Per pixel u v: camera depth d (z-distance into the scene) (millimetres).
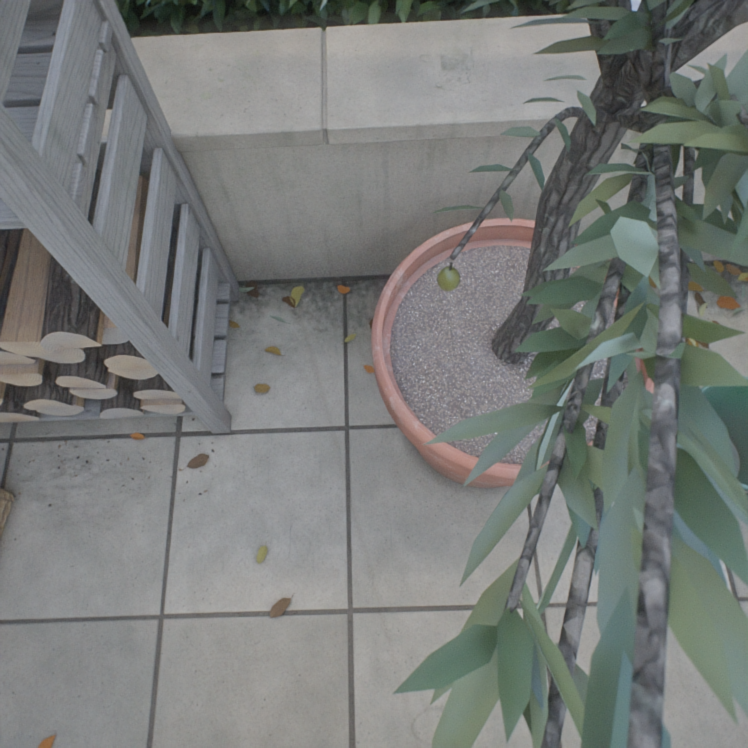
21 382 1215
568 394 1060
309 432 1461
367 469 1420
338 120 1105
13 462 1457
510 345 1021
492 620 184
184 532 1381
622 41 300
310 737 1219
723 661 97
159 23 1373
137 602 1327
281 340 1556
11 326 1028
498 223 1150
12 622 1323
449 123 1099
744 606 1280
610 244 225
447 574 1327
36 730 1241
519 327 960
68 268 796
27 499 1422
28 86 819
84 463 1451
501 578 182
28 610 1329
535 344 220
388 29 1189
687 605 108
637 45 306
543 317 255
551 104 1102
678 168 1268
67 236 733
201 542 1372
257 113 1120
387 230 1437
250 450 1449
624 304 269
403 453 1432
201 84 1152
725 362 142
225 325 1475
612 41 295
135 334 974
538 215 763
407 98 1119
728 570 1311
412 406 1066
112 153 887
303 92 1135
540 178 405
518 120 1097
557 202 712
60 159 732
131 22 1349
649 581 106
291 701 1245
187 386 1183
